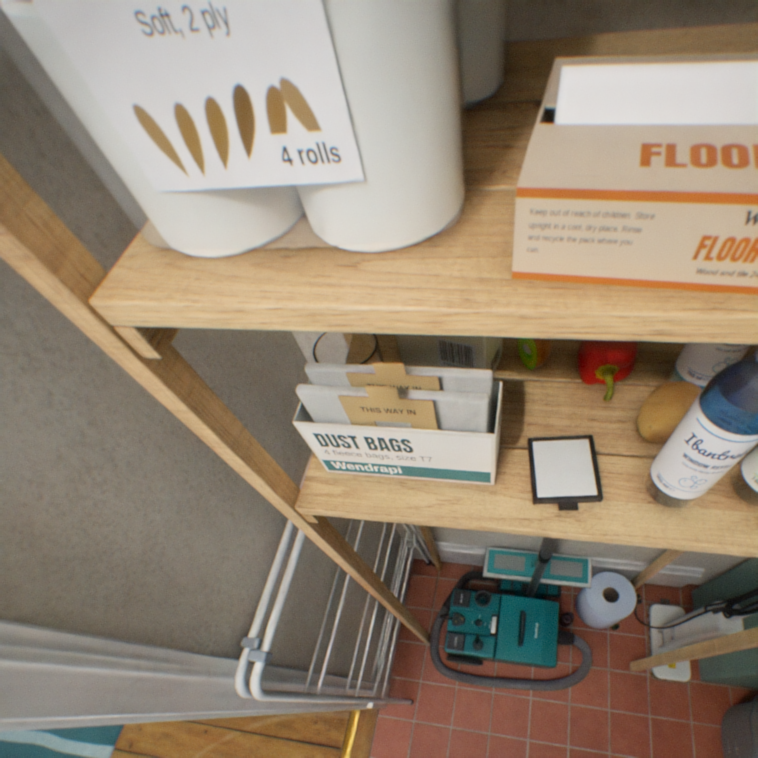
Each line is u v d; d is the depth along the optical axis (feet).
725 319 0.640
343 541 2.178
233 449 1.254
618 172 0.577
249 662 2.090
